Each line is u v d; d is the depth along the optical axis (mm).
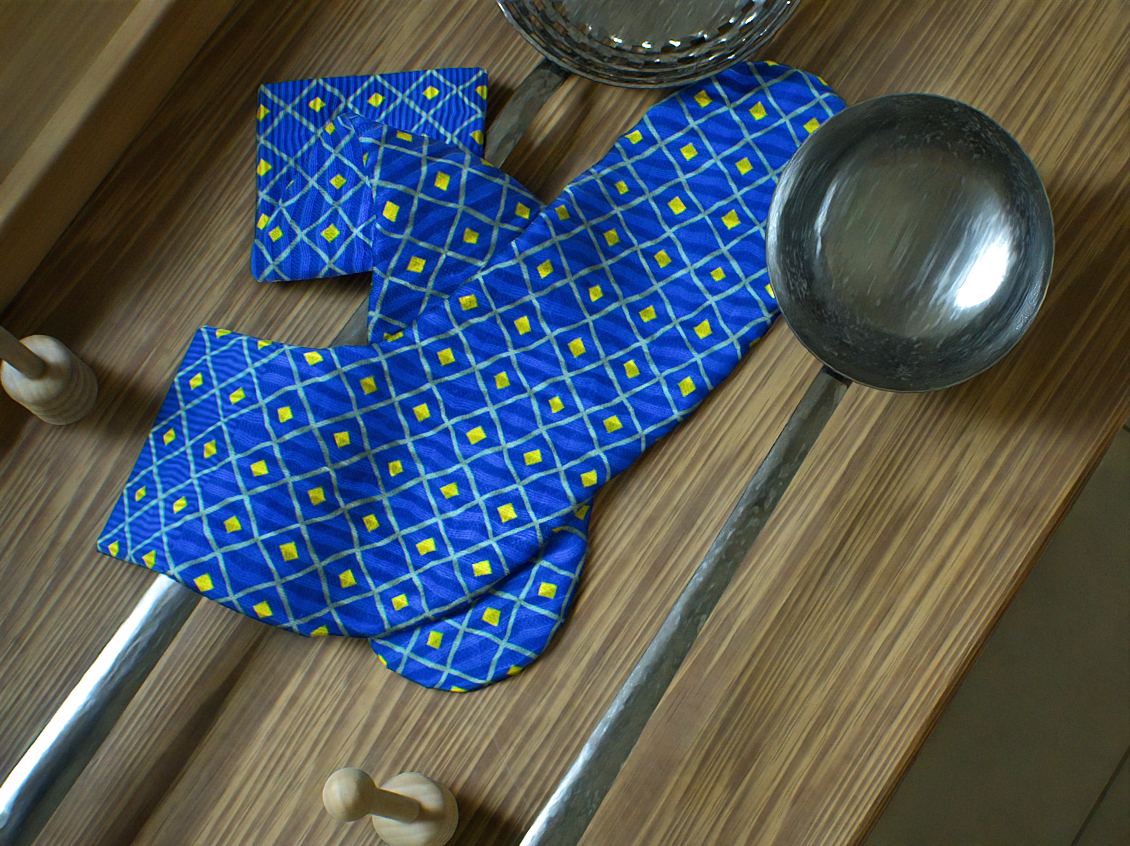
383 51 619
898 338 599
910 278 603
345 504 572
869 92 620
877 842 1413
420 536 578
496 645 574
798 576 585
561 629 580
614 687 576
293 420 570
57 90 606
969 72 622
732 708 575
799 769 572
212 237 604
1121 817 1421
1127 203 613
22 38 609
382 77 613
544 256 584
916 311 602
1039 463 594
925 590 584
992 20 626
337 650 577
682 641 557
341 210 590
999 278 593
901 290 603
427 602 573
